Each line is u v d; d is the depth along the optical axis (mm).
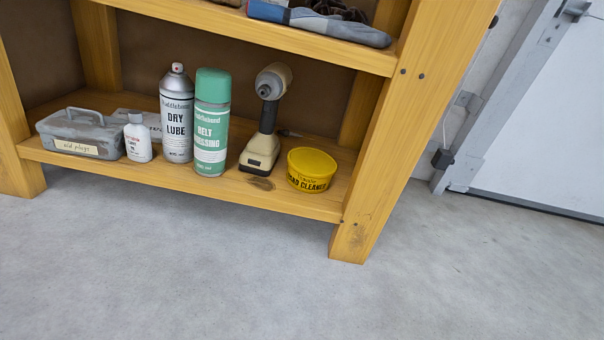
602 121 894
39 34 637
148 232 623
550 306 717
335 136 897
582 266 886
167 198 719
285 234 711
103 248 568
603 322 714
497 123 914
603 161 969
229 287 562
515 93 860
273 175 664
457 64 426
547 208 1086
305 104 844
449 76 436
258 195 594
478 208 1029
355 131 844
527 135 932
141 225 634
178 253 598
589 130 912
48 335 432
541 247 919
